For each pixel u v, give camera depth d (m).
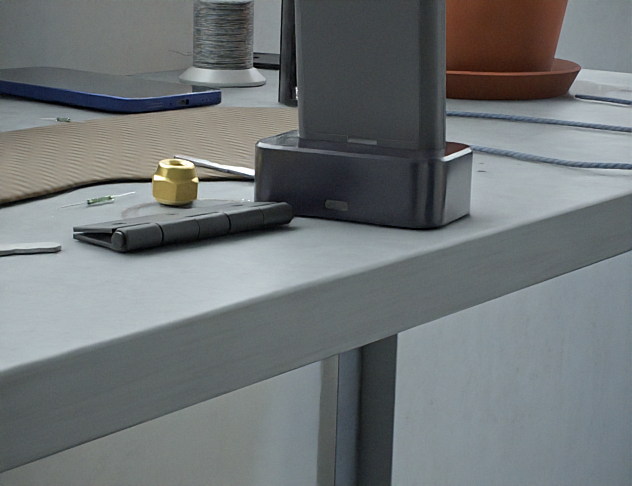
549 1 0.981
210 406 1.204
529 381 1.606
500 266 0.610
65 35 1.026
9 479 1.048
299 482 1.312
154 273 0.519
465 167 0.616
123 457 1.134
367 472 1.345
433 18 0.596
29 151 0.720
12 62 0.994
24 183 0.642
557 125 0.878
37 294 0.489
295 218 0.612
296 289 0.509
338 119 0.623
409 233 0.591
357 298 0.536
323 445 1.332
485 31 0.972
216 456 1.219
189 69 1.015
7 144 0.735
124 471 1.137
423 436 1.458
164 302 0.484
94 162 0.699
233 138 0.775
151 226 0.549
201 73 1.003
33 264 0.526
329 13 0.610
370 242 0.574
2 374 0.413
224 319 0.481
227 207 0.592
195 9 1.005
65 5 1.022
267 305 0.497
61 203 0.627
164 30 1.100
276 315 0.502
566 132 0.853
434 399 1.463
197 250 0.554
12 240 0.560
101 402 0.444
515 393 1.586
